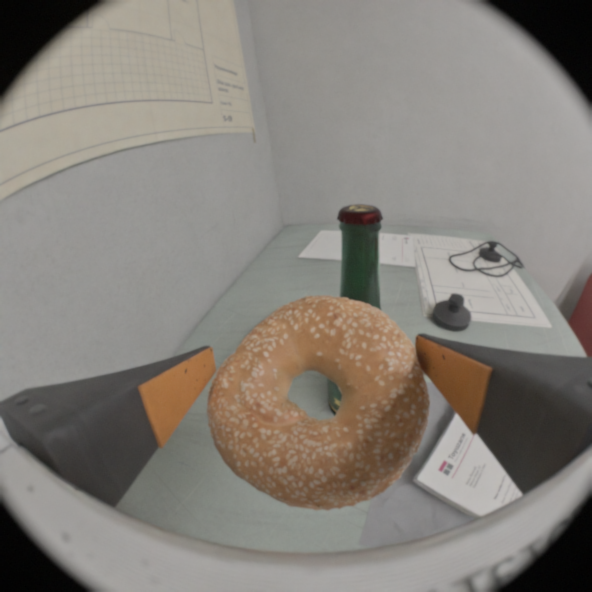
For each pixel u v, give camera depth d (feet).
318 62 1.701
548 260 2.000
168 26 0.686
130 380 0.177
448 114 1.649
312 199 2.699
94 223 0.787
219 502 0.612
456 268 1.620
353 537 0.476
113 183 0.838
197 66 1.077
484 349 0.189
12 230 0.419
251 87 1.821
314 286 1.662
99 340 0.857
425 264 1.720
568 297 2.070
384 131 2.005
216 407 0.263
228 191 1.783
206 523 0.541
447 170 2.015
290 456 0.214
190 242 1.443
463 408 0.181
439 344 0.248
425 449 0.673
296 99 2.028
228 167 1.732
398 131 1.957
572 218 1.538
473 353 0.186
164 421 0.196
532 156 1.461
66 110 0.462
